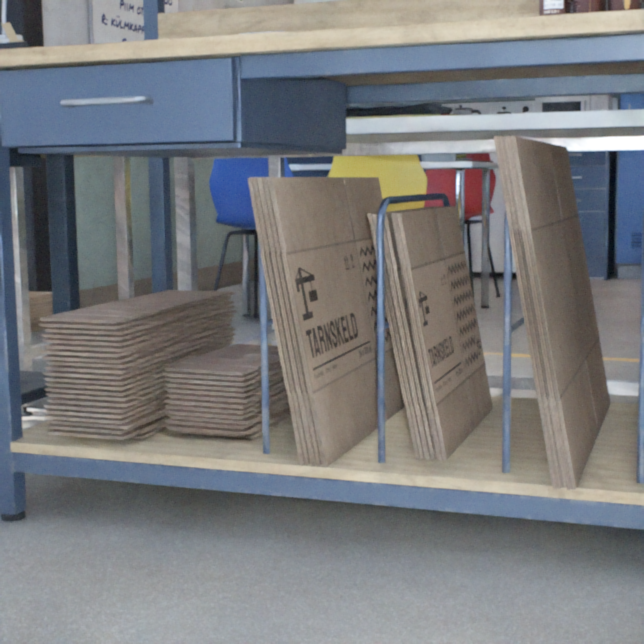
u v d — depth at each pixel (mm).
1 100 1985
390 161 4392
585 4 2053
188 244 2774
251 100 1899
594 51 1639
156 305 2212
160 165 2639
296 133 2113
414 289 1886
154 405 2143
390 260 1890
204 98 1850
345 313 2091
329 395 1938
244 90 1868
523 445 2012
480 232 7082
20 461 2089
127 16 5472
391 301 1901
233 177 4665
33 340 3152
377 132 2539
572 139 2429
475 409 2175
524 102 7414
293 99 2092
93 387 2026
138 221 5672
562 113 2392
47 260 4860
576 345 1985
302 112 2141
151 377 2108
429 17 2373
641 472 1749
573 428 1796
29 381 2619
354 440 2026
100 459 2030
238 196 4676
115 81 1902
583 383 1997
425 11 2374
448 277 2136
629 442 2024
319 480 1883
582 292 2194
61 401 2050
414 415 1918
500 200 7012
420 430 1924
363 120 2546
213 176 4727
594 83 2275
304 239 1942
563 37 1653
